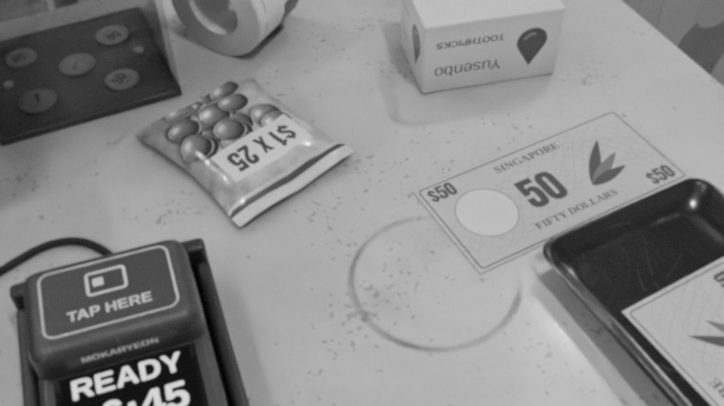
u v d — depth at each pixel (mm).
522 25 569
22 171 543
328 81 603
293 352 450
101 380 390
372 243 501
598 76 605
